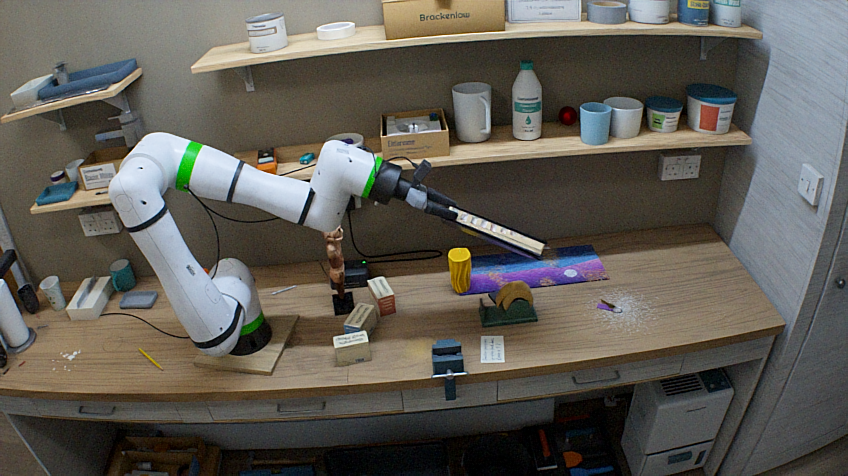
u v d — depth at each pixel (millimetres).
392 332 1643
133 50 1573
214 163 1319
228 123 1718
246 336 1560
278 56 1406
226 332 1344
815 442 1848
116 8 1499
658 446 1869
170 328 1726
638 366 1546
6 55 1522
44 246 1911
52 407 1567
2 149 1695
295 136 1753
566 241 1960
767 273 1624
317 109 1712
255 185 1353
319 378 1506
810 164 1333
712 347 1490
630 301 1654
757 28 1488
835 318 1470
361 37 1462
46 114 1572
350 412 1579
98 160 1724
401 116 1719
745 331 1476
